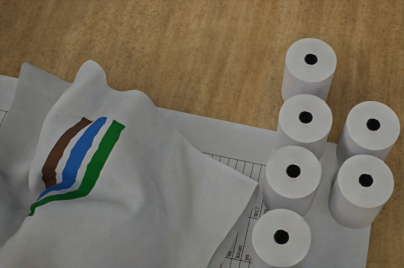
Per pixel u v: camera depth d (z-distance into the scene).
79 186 0.477
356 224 0.498
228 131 0.546
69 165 0.463
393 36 0.598
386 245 0.506
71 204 0.453
